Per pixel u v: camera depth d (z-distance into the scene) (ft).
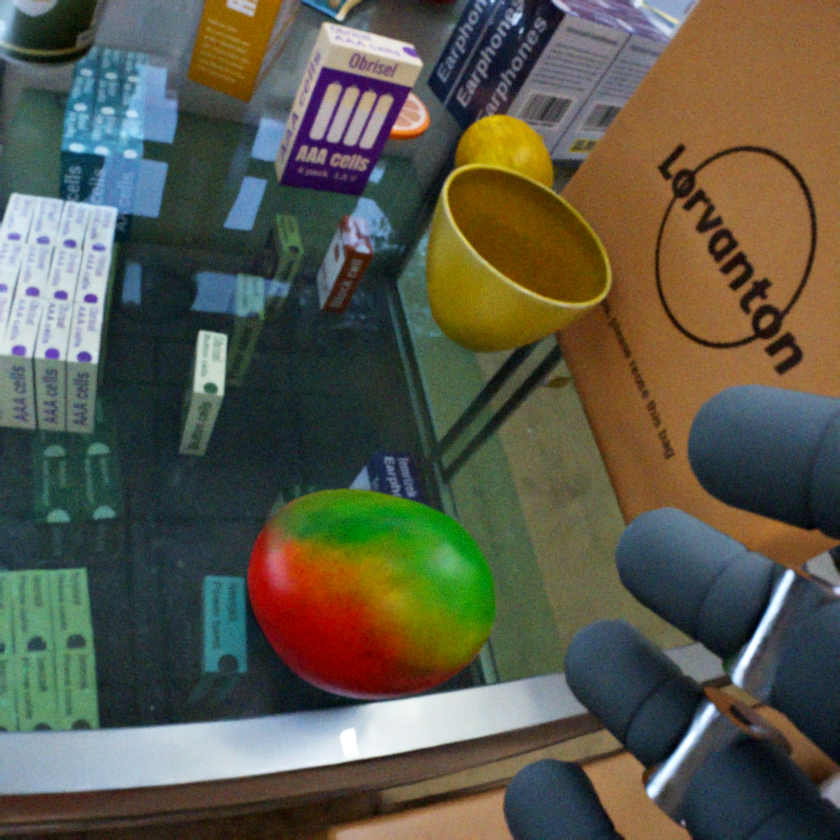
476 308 1.081
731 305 0.984
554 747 4.059
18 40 1.114
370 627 0.633
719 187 1.005
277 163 1.282
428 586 0.626
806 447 0.192
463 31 1.612
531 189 1.228
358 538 0.653
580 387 1.292
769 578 0.257
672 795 0.272
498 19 1.515
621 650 0.328
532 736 1.342
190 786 0.731
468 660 0.673
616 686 0.316
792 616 0.237
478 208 1.242
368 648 0.641
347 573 0.642
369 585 0.633
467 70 1.634
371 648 0.640
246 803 1.764
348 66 1.093
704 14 1.017
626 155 1.200
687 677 0.309
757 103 0.934
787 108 0.885
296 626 0.668
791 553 1.091
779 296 0.906
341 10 1.756
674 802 0.271
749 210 0.954
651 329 1.135
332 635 0.649
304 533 0.681
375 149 1.264
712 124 1.016
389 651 0.638
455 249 1.038
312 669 0.684
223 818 3.091
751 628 0.251
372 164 1.293
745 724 0.272
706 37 1.020
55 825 1.783
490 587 0.659
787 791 0.226
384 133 1.236
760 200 0.935
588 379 1.274
